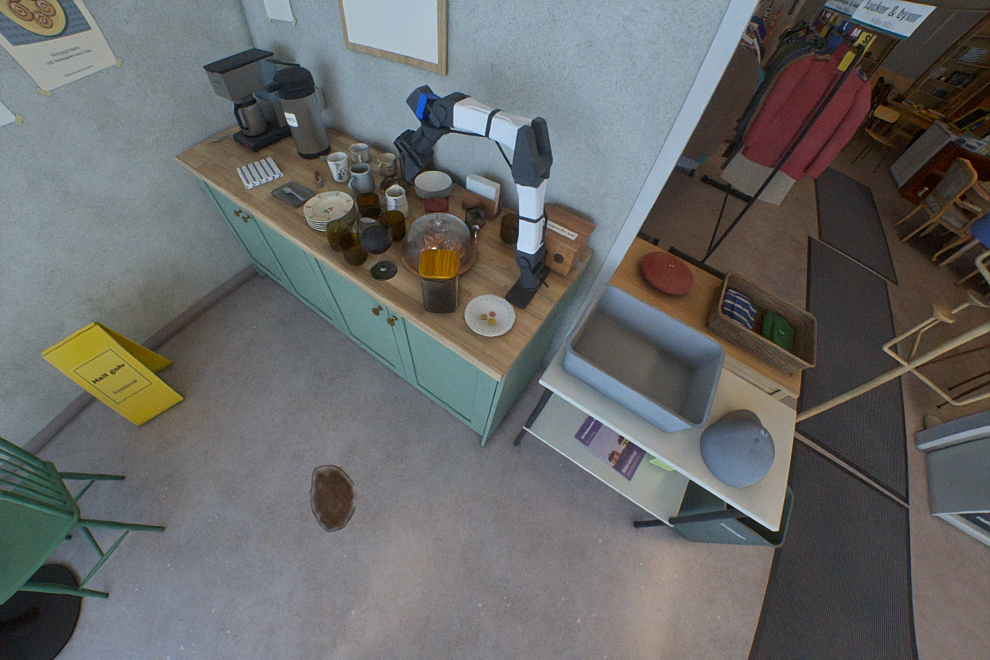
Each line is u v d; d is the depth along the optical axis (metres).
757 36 1.924
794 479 1.600
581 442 1.374
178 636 1.086
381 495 1.480
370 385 1.777
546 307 0.990
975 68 4.636
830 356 2.082
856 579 1.312
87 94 0.999
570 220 1.034
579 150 0.941
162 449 1.494
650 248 1.610
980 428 1.403
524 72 0.872
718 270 2.481
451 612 1.247
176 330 1.866
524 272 0.949
